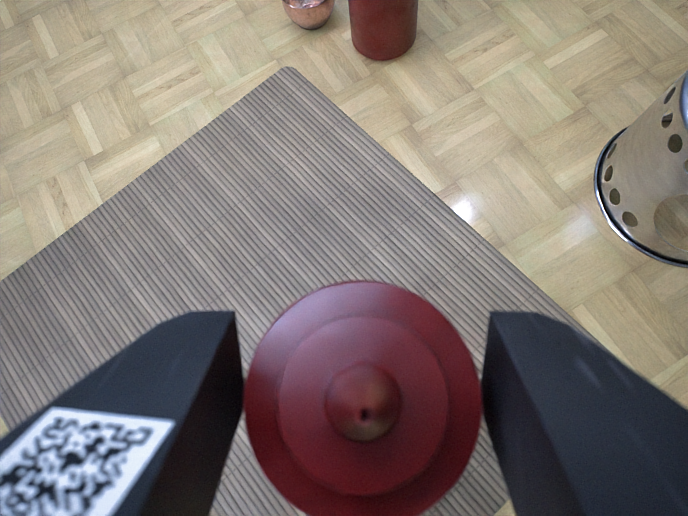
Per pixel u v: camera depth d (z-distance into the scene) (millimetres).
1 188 385
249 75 403
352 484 82
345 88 390
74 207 373
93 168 384
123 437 69
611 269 321
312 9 383
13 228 372
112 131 395
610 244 327
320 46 407
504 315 100
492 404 99
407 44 386
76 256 355
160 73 412
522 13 401
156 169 375
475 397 94
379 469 82
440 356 96
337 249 339
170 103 400
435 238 336
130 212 364
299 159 367
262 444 92
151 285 342
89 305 341
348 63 398
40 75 423
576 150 353
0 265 362
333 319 89
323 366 87
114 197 370
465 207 345
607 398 76
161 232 356
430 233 337
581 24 392
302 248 342
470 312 316
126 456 66
